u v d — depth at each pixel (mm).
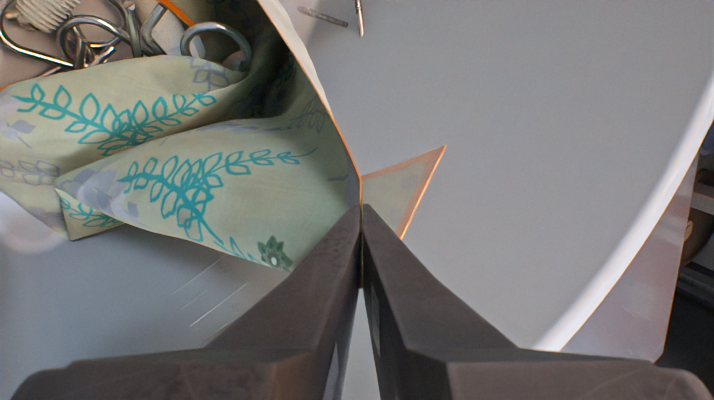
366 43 307
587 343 852
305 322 78
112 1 264
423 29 273
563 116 206
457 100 247
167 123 246
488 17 241
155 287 247
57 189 252
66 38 254
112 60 293
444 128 246
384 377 96
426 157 156
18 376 217
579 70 205
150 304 238
